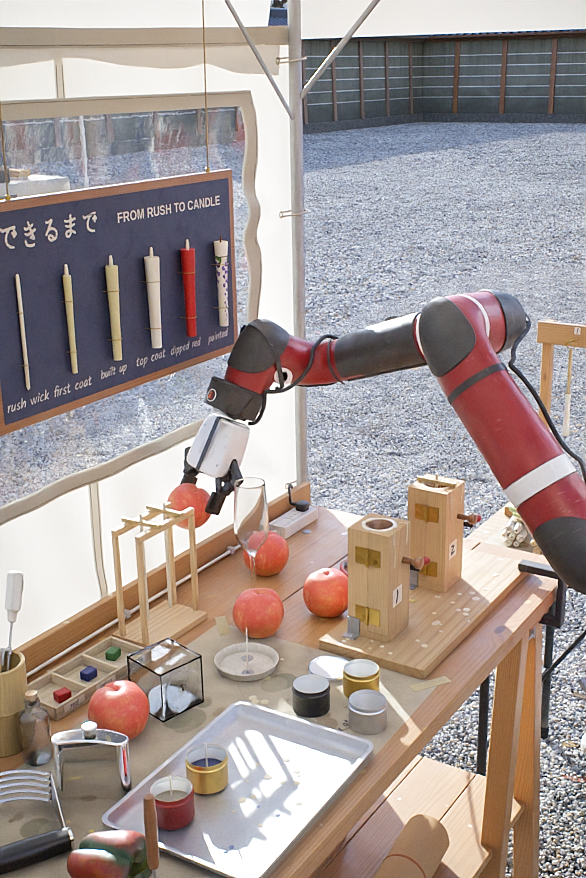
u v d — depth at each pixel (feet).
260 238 7.172
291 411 7.766
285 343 6.455
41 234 5.417
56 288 5.562
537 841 7.310
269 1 7.069
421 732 5.017
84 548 6.273
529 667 6.681
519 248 34.739
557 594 6.356
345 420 18.232
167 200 6.182
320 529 7.249
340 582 5.993
